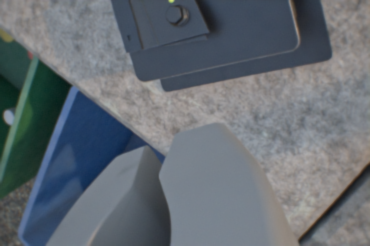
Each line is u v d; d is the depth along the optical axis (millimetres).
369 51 339
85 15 443
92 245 104
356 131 367
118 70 448
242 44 327
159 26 334
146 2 337
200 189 102
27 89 640
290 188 412
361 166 380
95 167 915
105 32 440
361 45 341
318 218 454
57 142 652
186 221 94
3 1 487
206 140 125
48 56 484
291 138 395
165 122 445
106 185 127
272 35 314
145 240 123
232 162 107
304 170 400
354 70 350
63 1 449
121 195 117
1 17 497
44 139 832
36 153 839
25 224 760
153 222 127
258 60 377
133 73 442
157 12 333
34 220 787
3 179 772
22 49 1067
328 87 364
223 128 129
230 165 106
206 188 102
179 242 89
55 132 644
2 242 2348
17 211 2172
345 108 364
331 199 403
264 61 375
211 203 96
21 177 844
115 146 944
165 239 131
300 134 390
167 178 114
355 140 370
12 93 1095
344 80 356
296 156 399
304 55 358
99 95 470
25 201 2110
